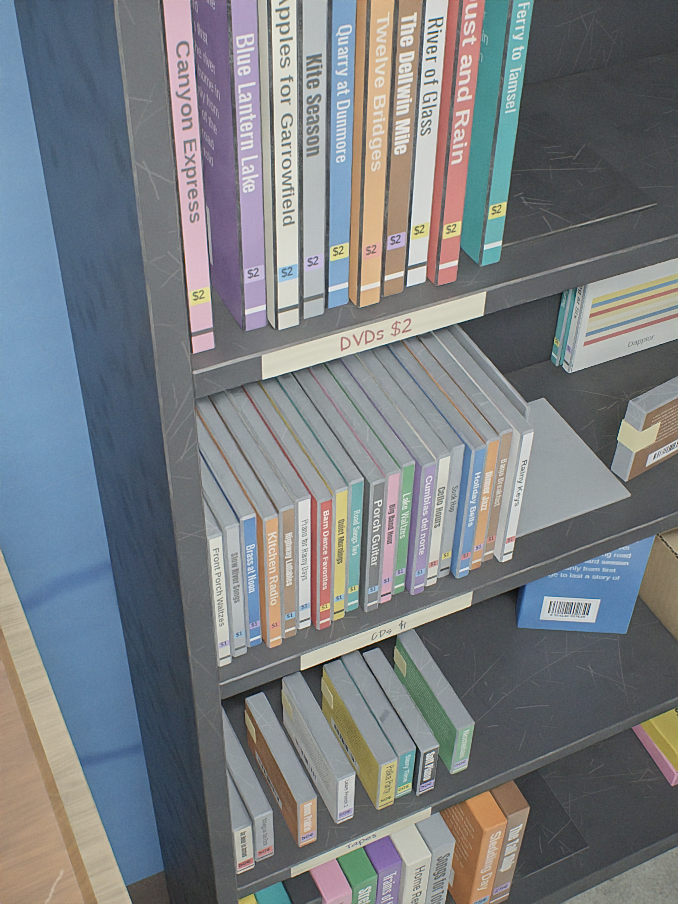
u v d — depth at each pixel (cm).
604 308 96.5
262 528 71.3
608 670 112.7
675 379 88.6
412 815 101.9
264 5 50.1
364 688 102.4
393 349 82.2
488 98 59.8
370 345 63.3
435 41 55.1
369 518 75.1
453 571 83.8
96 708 106.1
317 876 110.3
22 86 66.8
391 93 55.7
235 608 75.3
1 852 41.5
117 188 54.0
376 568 78.7
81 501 89.2
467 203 64.9
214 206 59.5
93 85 52.4
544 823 135.1
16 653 56.7
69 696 103.3
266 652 79.1
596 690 111.1
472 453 75.5
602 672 112.6
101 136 53.8
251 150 54.6
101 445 80.9
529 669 112.7
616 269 68.2
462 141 58.8
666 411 87.6
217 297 63.6
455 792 103.3
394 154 57.9
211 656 74.5
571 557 86.3
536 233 67.9
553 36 79.8
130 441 70.2
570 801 137.4
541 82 81.6
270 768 100.2
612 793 138.2
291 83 52.5
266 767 101.7
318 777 101.6
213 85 54.2
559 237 68.2
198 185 53.8
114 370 68.1
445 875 117.3
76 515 89.9
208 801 85.5
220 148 56.0
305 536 74.3
